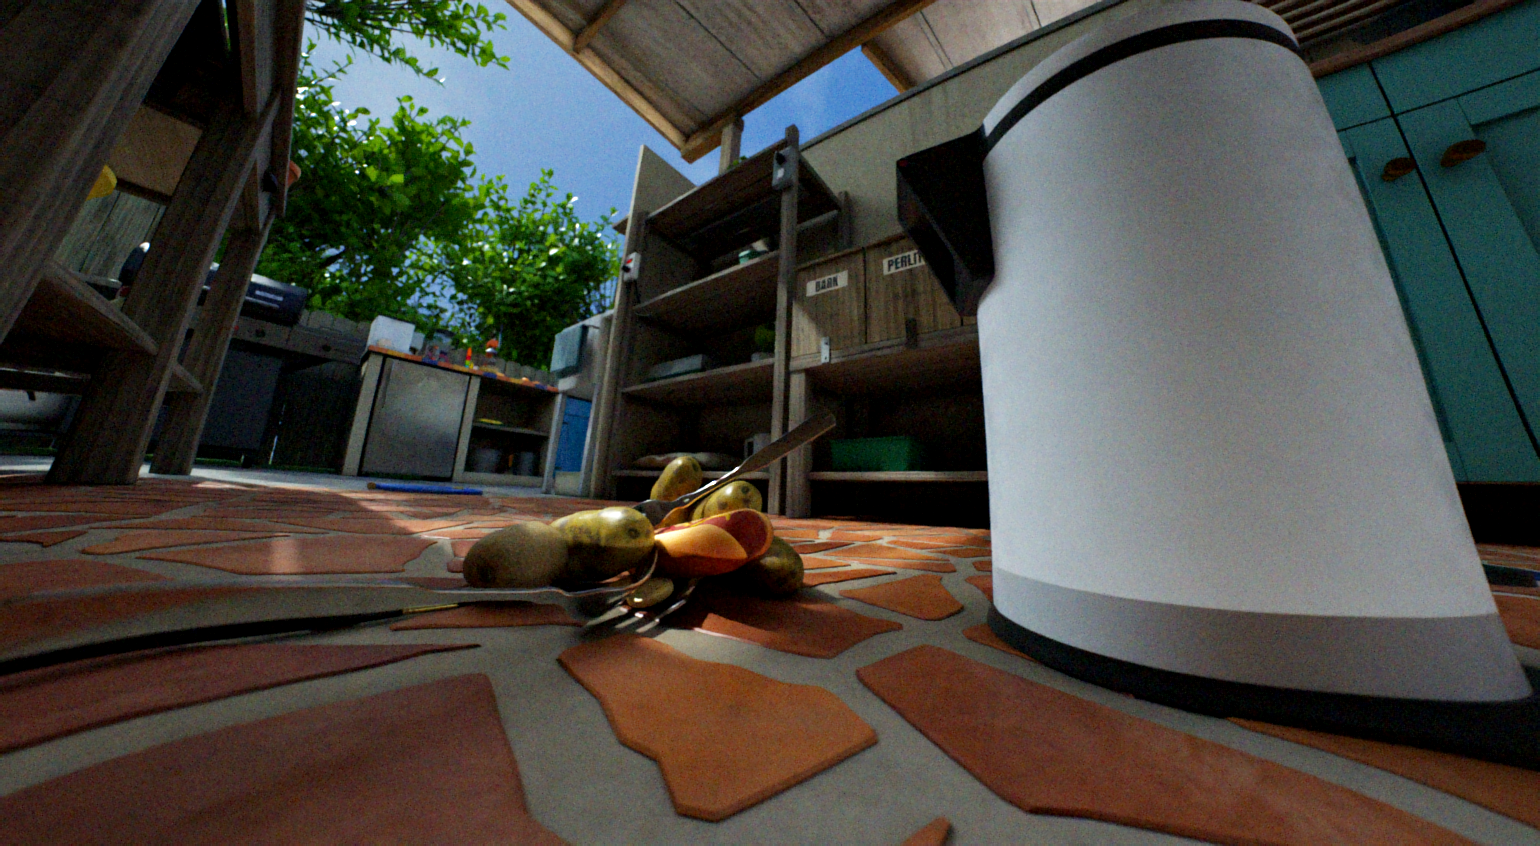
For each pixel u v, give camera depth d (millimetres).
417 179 5622
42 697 83
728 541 199
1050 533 158
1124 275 146
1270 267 121
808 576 314
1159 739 96
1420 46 584
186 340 1828
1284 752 87
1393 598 95
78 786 61
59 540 215
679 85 2438
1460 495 680
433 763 79
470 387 3111
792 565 244
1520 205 507
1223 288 126
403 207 5219
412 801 67
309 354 2218
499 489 2117
